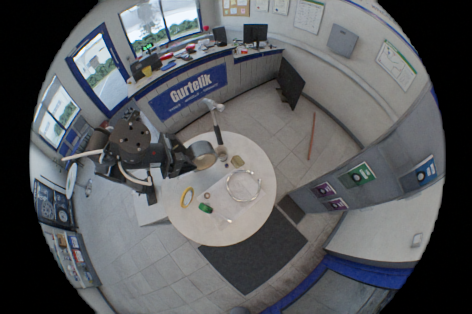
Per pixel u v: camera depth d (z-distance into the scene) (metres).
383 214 0.497
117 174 0.307
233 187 0.618
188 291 0.804
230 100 1.955
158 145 0.250
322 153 1.512
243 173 0.649
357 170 0.400
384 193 0.295
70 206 0.912
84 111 1.226
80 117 1.127
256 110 1.843
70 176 0.788
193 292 0.804
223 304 0.742
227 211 0.568
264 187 0.616
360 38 0.503
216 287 0.858
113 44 0.892
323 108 1.842
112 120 1.989
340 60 1.018
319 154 1.506
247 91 2.060
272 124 1.720
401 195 0.193
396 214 0.337
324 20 0.695
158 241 1.063
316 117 1.805
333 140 1.607
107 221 1.070
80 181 1.303
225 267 0.972
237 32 1.948
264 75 1.933
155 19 1.108
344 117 1.575
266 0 0.913
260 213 0.561
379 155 0.281
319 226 1.115
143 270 0.851
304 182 1.352
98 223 1.018
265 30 1.272
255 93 2.035
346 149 1.538
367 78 0.833
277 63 1.863
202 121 1.766
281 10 0.969
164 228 1.139
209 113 1.833
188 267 0.956
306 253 0.993
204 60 1.085
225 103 1.924
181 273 0.913
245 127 1.699
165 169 0.253
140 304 0.513
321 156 1.493
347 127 1.623
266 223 1.173
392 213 0.391
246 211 0.567
